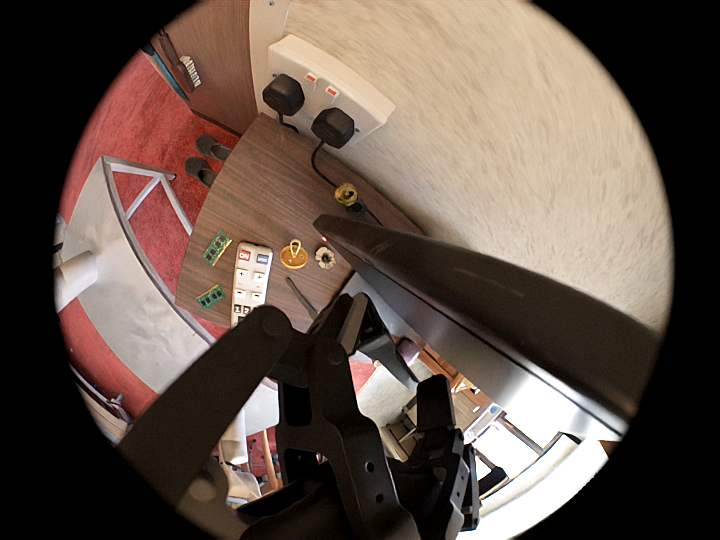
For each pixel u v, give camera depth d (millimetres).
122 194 297
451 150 163
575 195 83
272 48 70
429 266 67
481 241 327
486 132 110
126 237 164
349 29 61
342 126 152
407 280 73
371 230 119
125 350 174
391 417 2051
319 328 56
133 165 182
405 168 257
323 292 384
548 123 57
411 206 393
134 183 333
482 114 96
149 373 229
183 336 288
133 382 418
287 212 303
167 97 254
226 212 252
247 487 153
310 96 137
